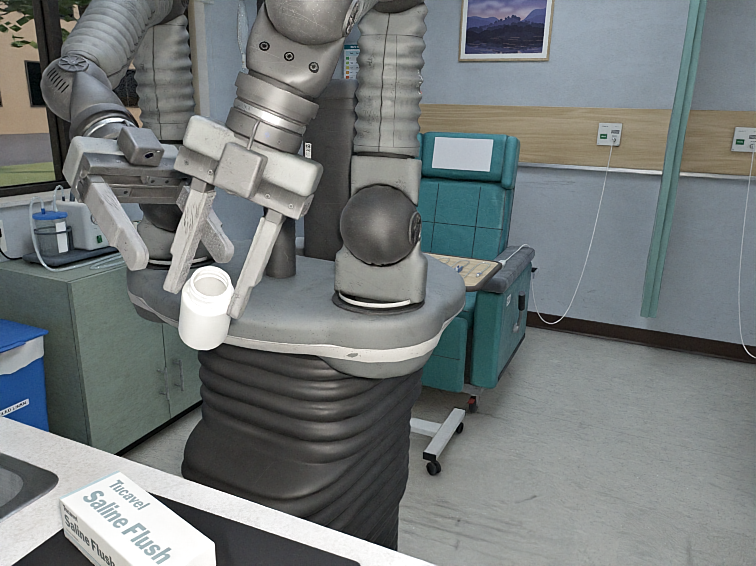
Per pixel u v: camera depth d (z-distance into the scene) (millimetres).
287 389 904
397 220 765
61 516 619
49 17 2269
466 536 1917
